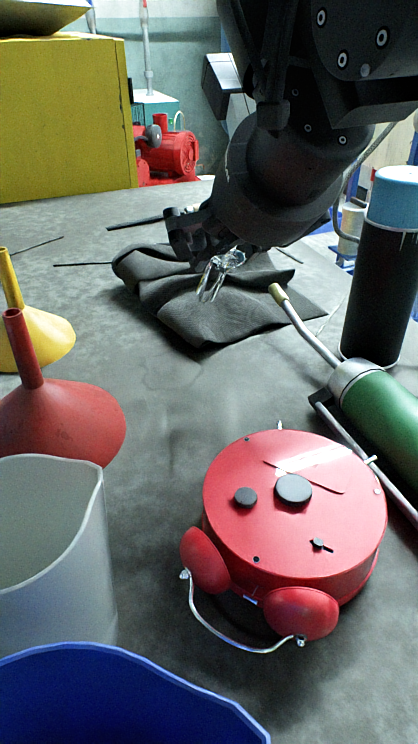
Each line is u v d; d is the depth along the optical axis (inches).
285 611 10.49
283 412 18.18
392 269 17.50
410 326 23.05
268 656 11.26
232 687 10.74
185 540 11.92
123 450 16.70
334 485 12.98
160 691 5.56
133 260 24.88
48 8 36.50
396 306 18.41
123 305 25.10
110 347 21.92
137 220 34.88
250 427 17.54
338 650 11.34
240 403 18.64
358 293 18.91
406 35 6.28
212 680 10.86
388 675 10.89
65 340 21.59
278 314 23.85
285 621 10.54
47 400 15.65
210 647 11.44
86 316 24.22
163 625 11.87
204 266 16.87
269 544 11.61
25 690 5.87
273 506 12.51
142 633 11.72
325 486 12.96
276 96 8.69
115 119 40.35
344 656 11.23
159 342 22.21
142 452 16.61
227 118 12.97
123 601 12.37
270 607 10.76
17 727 6.24
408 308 18.73
